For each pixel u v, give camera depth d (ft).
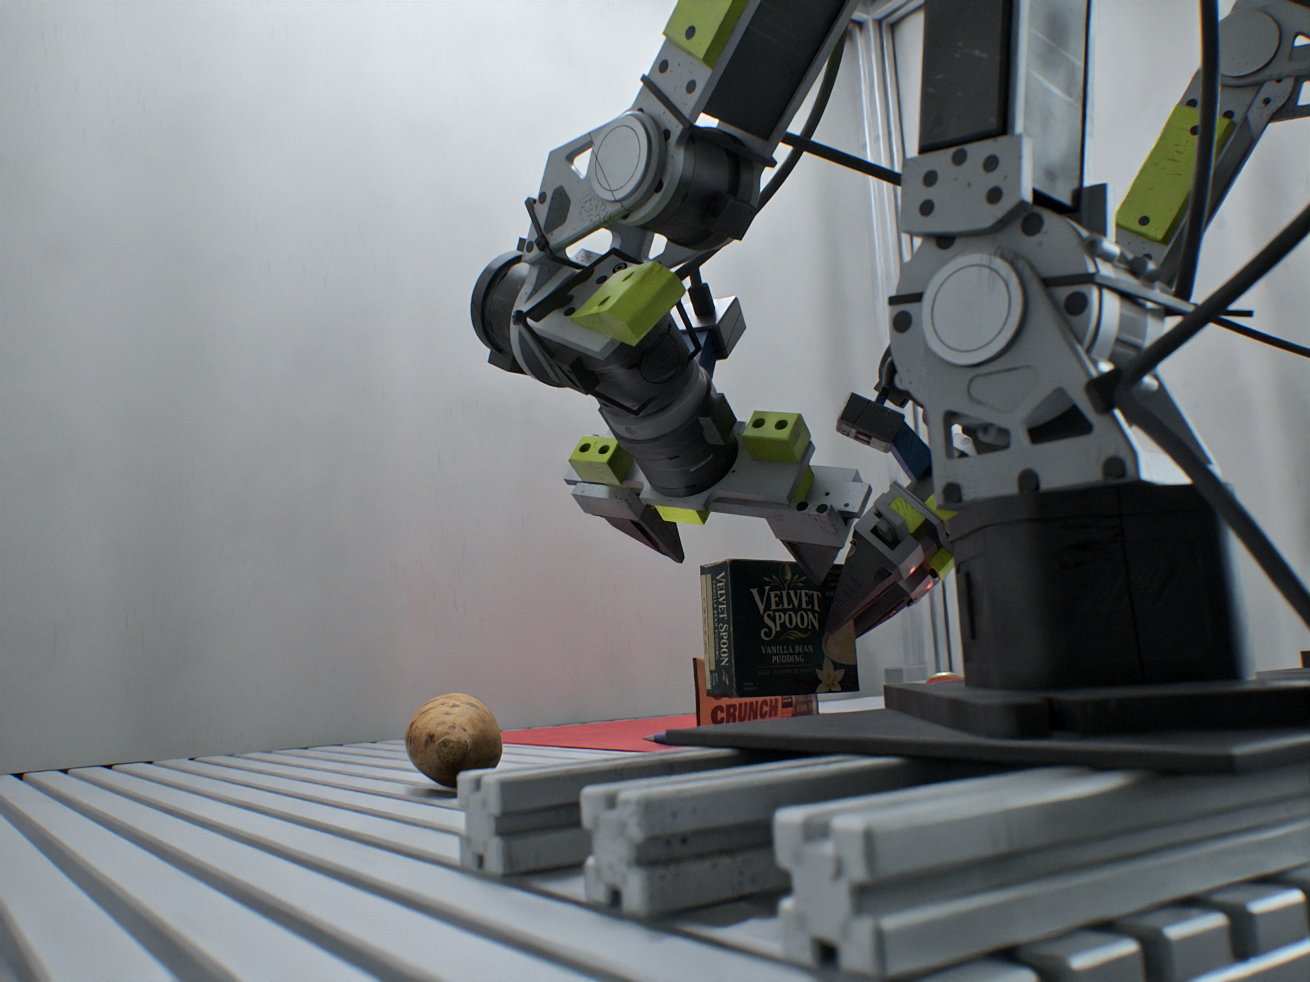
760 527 4.663
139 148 3.519
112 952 0.924
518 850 1.160
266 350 3.622
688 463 2.071
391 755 2.957
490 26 4.272
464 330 4.042
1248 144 2.500
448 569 3.882
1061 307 1.321
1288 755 0.890
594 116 4.500
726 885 0.974
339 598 3.634
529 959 0.829
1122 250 1.432
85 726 3.207
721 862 0.974
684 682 4.307
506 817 1.176
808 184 5.070
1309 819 1.005
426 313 3.978
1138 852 0.888
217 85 3.660
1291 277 3.781
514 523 4.011
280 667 3.512
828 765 1.091
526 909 0.999
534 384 4.136
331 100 3.885
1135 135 4.264
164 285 3.492
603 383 1.937
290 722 3.508
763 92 1.829
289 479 3.613
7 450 3.183
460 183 4.123
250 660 3.451
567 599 4.097
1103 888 0.836
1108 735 1.019
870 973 0.715
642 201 1.818
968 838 0.768
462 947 0.876
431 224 4.042
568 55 4.459
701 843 0.987
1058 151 1.465
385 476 3.760
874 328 5.159
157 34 3.598
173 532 3.393
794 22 1.774
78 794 2.346
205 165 3.602
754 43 1.758
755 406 4.742
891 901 0.745
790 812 0.789
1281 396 3.772
